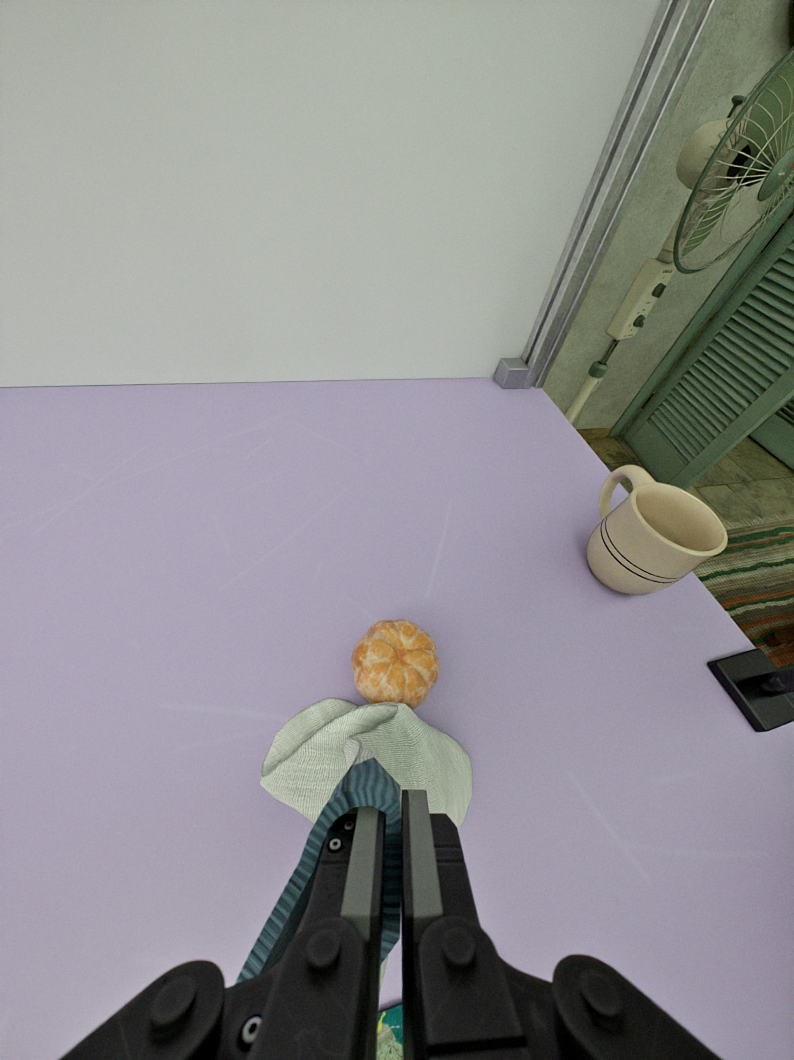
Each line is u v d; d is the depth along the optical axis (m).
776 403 1.327
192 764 0.235
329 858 0.074
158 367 0.459
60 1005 0.173
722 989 0.204
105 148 0.306
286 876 0.209
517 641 0.318
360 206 0.380
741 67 0.932
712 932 0.218
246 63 0.289
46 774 0.223
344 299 0.449
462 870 0.071
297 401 0.492
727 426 1.502
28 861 0.200
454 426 0.503
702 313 1.516
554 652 0.316
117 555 0.319
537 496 0.437
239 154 0.328
